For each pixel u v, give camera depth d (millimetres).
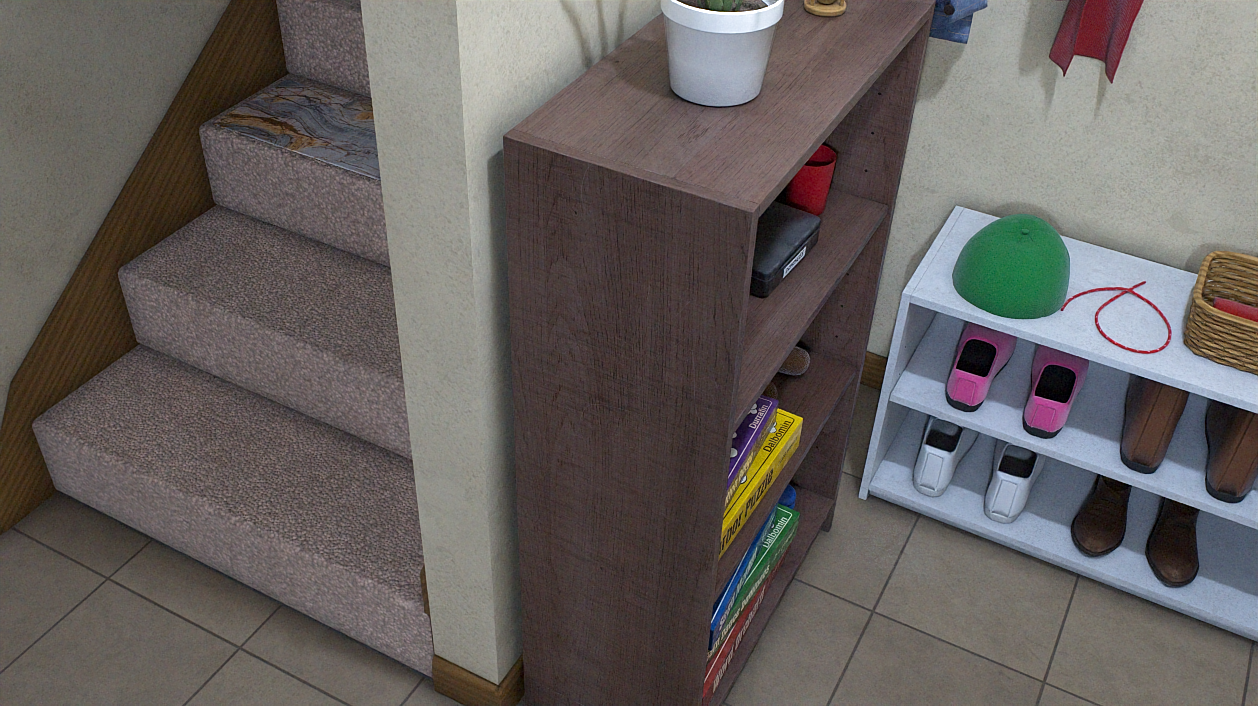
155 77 2231
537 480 1649
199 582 2169
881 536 2308
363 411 2148
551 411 1555
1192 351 1969
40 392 2212
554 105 1392
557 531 1692
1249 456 1957
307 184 2285
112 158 2203
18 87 1981
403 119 1335
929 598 2195
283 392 2238
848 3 1642
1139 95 2038
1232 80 1954
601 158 1303
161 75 2242
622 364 1444
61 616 2102
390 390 2075
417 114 1321
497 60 1315
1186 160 2060
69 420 2221
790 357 2001
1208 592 2168
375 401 2114
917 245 2405
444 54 1255
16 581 2158
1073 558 2220
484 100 1318
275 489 2105
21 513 2266
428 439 1646
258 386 2267
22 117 2006
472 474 1642
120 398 2272
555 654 1872
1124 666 2094
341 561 1985
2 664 2023
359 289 2258
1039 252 2006
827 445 2188
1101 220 2192
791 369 2005
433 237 1418
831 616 2157
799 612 2161
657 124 1365
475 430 1585
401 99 1320
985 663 2089
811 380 2023
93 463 2182
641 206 1296
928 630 2140
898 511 2360
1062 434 2142
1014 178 2228
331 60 2443
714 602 1673
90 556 2207
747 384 1516
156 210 2321
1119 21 1940
